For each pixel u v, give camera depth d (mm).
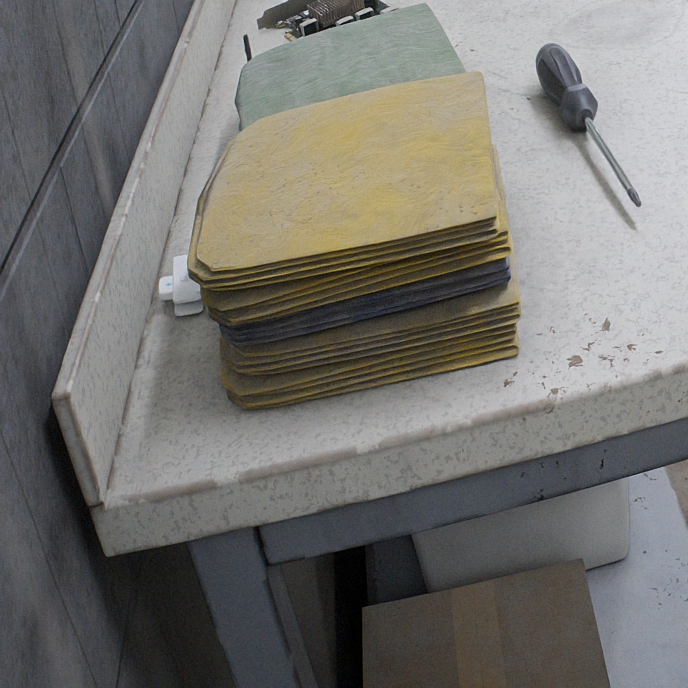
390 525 628
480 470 577
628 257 683
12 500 445
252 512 549
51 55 596
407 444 560
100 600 537
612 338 615
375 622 1115
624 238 702
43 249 543
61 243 575
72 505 524
